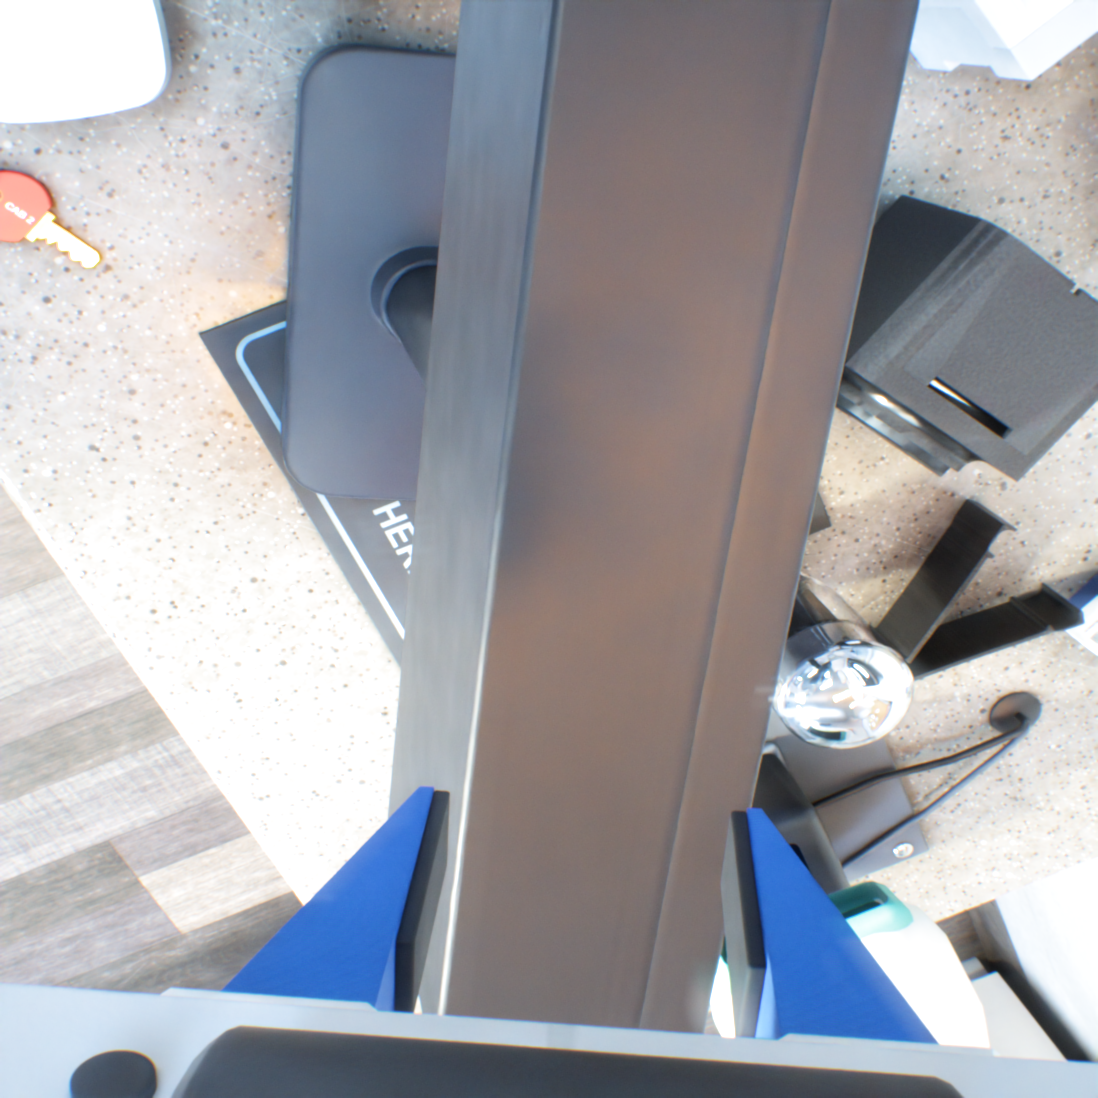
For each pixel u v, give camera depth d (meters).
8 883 1.701
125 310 0.551
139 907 1.749
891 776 0.703
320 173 0.506
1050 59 0.488
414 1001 0.161
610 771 0.262
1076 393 0.539
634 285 0.224
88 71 0.484
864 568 0.662
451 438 0.283
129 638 0.611
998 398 0.534
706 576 0.248
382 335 0.529
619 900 0.274
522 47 0.226
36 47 0.478
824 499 0.643
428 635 0.305
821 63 0.215
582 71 0.210
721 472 0.241
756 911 0.163
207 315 0.558
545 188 0.216
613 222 0.220
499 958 0.275
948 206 0.594
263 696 0.634
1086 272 0.618
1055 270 0.516
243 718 0.637
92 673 1.603
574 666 0.251
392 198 0.510
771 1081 0.091
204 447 0.581
